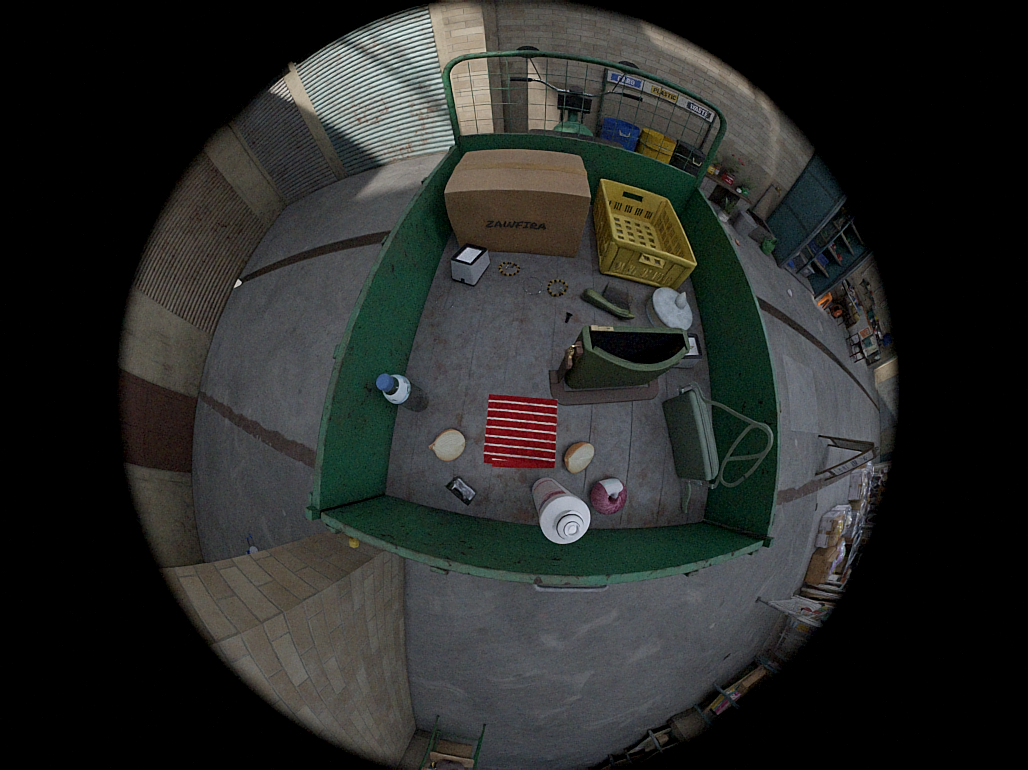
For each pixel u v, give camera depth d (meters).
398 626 0.830
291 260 1.656
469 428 0.619
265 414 1.251
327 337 1.355
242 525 1.024
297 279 1.549
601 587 0.324
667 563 0.295
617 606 0.903
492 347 0.668
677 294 0.614
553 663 0.811
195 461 1.167
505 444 0.599
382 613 0.709
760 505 0.312
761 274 1.398
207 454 1.187
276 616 0.202
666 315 0.600
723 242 0.475
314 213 1.863
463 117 1.171
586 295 0.663
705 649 0.651
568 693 0.701
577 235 0.632
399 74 0.714
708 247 0.562
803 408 1.054
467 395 0.639
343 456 0.409
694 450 0.470
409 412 0.635
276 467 1.154
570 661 0.807
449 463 0.597
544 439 0.598
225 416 1.275
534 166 0.529
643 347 0.529
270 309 1.502
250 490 1.108
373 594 0.676
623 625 0.859
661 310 0.606
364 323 0.436
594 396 0.619
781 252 1.307
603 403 0.619
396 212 1.634
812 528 0.723
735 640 0.587
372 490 0.518
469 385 0.645
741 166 0.951
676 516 0.531
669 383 0.620
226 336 1.526
